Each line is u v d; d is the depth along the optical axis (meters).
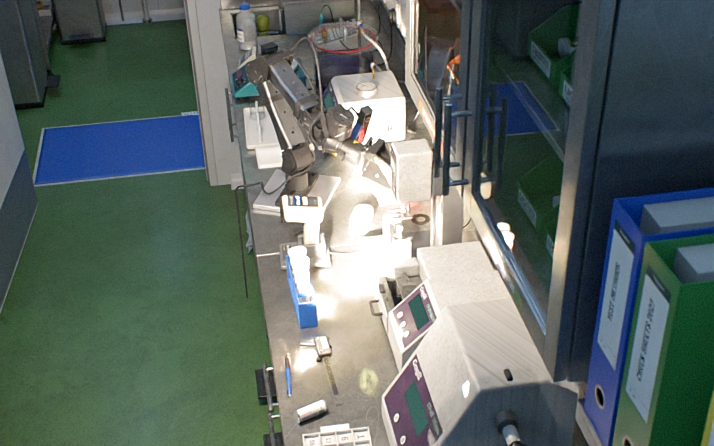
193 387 3.446
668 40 1.043
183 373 3.508
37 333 3.718
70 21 5.905
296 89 2.611
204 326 3.722
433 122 1.833
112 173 4.686
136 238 4.229
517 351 1.805
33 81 5.203
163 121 5.118
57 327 3.744
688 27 1.038
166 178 4.642
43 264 4.088
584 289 1.216
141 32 6.121
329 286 2.460
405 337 2.135
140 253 4.135
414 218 2.705
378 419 2.072
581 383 2.051
